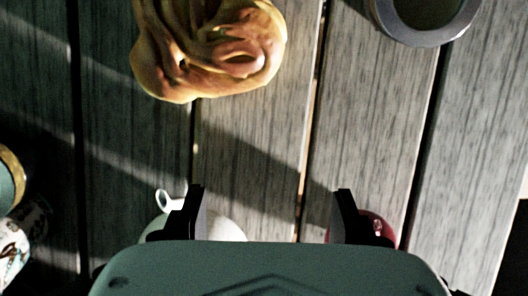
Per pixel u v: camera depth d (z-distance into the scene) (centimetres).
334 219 21.6
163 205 48.4
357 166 54.3
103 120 52.6
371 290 13.0
